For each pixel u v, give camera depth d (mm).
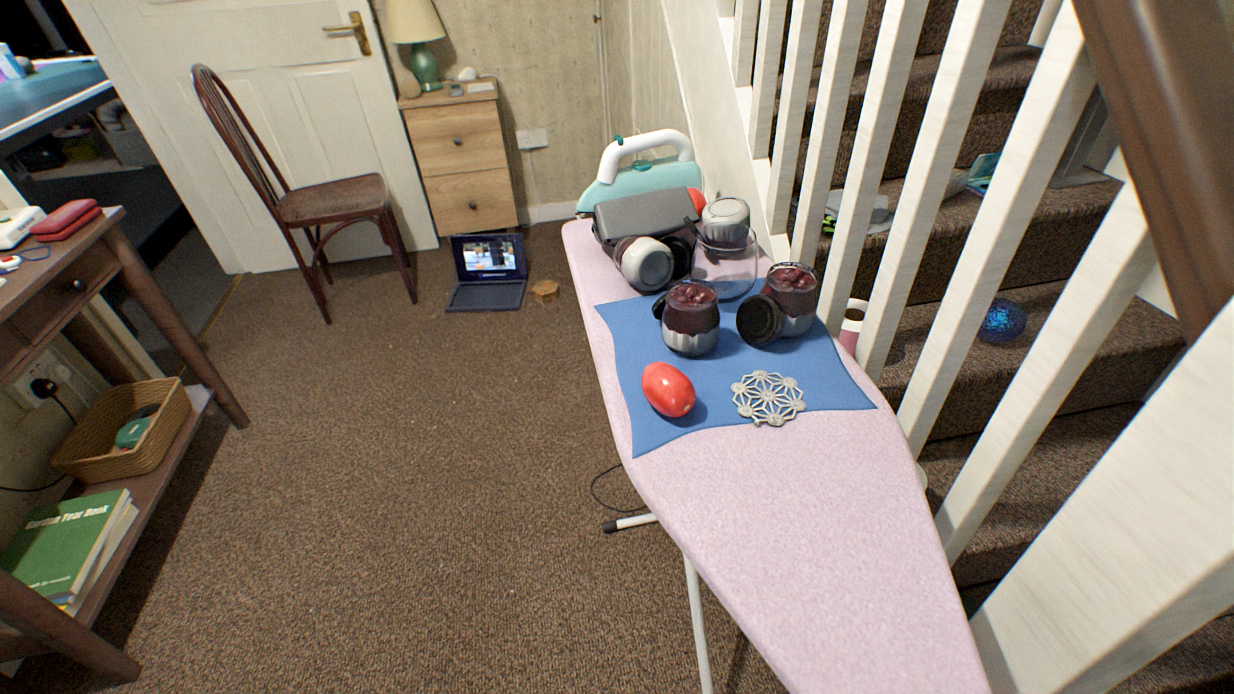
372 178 2322
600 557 1430
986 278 542
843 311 843
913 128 1195
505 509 1557
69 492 1429
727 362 705
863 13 683
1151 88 355
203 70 1834
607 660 1236
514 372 2010
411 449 1748
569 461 1676
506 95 2528
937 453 1143
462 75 2327
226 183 2373
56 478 1474
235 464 1736
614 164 1040
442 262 2659
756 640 453
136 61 2049
